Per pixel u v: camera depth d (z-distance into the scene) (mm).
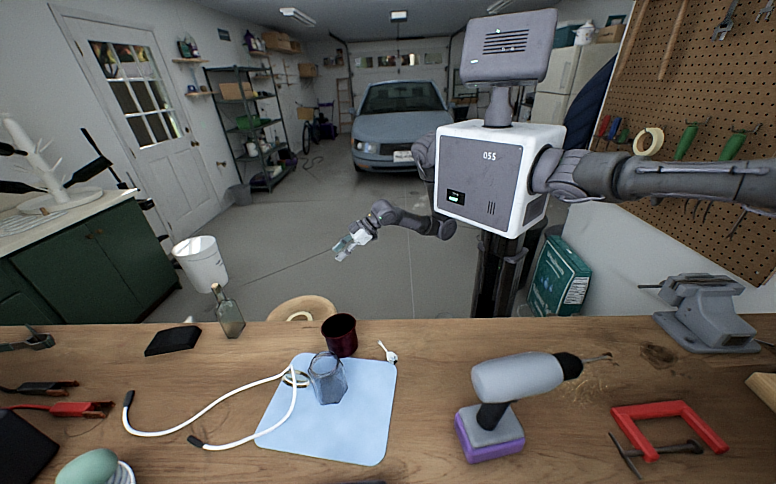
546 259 1796
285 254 2858
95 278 1732
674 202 1067
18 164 1835
